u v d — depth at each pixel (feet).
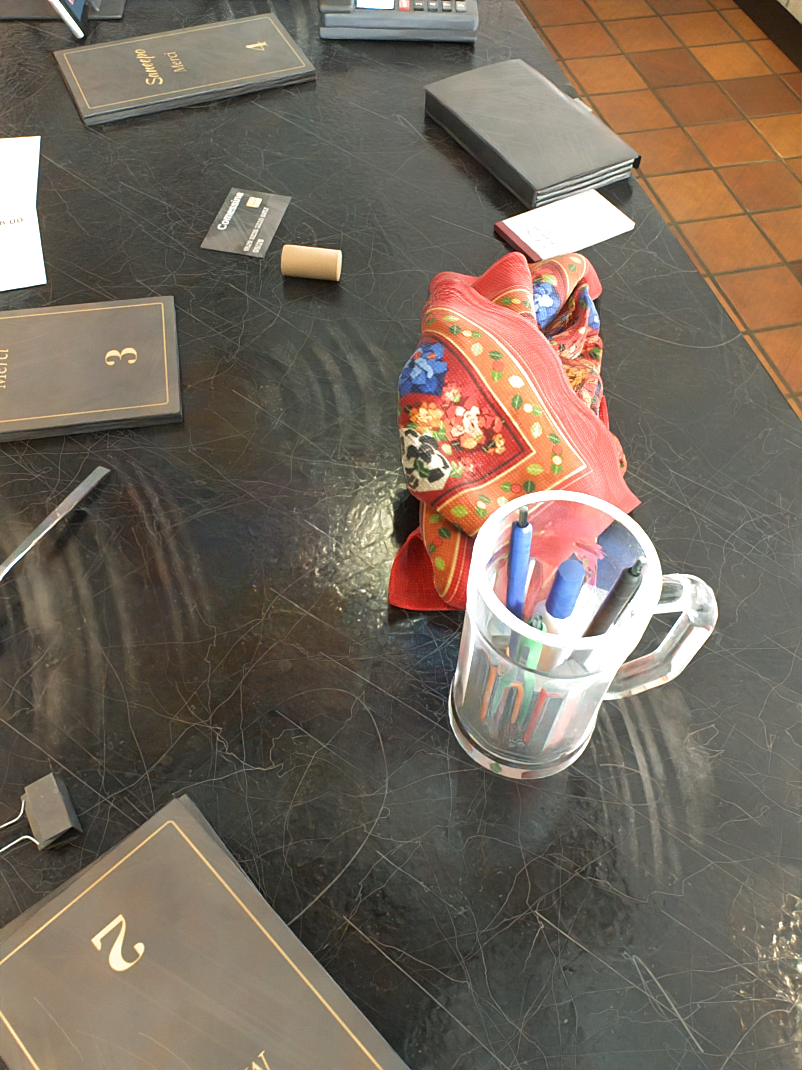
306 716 1.715
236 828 1.590
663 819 1.624
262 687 1.746
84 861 1.549
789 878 1.572
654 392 2.236
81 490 1.967
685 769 1.679
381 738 1.694
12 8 3.200
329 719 1.713
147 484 2.020
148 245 2.497
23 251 2.458
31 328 2.242
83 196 2.613
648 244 2.572
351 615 1.844
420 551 1.928
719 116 8.599
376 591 1.879
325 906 1.520
